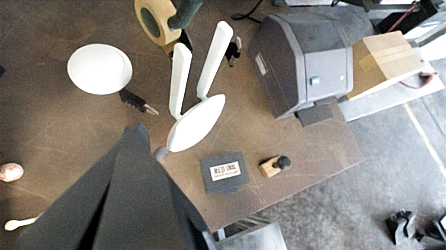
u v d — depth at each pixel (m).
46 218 0.056
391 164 1.937
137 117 0.479
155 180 0.058
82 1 0.530
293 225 1.448
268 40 0.523
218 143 0.520
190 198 0.458
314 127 0.634
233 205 0.483
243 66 0.625
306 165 0.581
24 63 0.442
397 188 1.864
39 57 0.455
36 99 0.428
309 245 1.437
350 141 0.662
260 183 0.521
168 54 0.539
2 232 0.349
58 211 0.057
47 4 0.499
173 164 0.470
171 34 0.504
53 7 0.501
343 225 1.571
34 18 0.479
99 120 0.452
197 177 0.478
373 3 0.734
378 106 0.822
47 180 0.390
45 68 0.452
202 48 0.599
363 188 1.744
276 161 0.487
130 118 0.474
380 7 0.740
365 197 1.720
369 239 1.602
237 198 0.491
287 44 0.467
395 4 0.784
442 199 1.999
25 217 0.364
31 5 0.487
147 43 0.549
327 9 0.930
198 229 0.077
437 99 2.542
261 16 0.721
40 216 0.057
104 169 0.071
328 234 1.508
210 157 0.484
